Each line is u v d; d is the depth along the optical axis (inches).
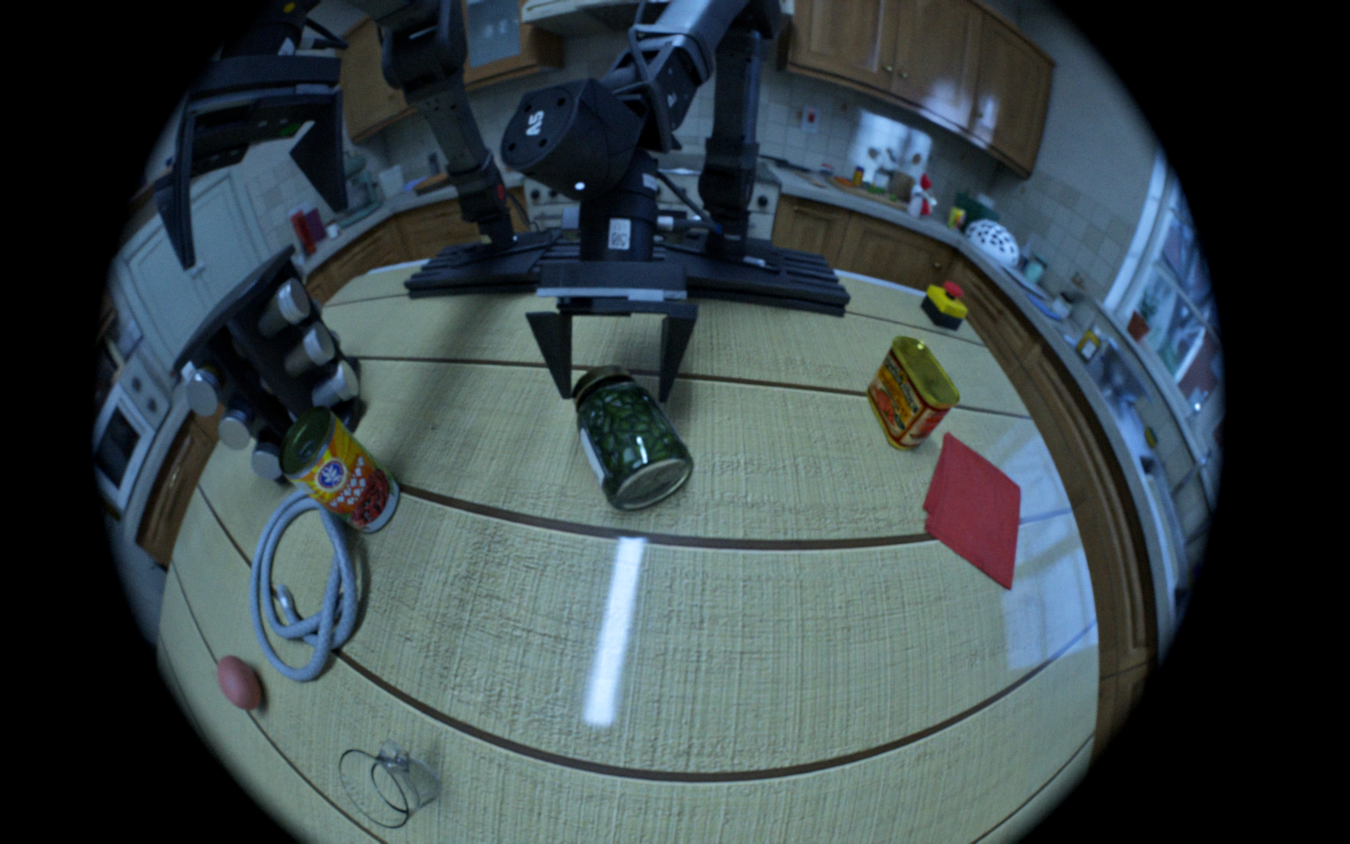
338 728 3.71
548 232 21.19
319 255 31.40
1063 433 18.03
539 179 6.24
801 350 16.04
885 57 23.60
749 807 4.14
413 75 6.63
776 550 9.60
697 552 9.64
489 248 19.06
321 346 9.42
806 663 7.13
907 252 41.24
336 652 5.73
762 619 8.17
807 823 3.36
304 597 6.62
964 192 40.63
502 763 4.85
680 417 13.13
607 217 7.97
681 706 6.54
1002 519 9.02
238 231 20.53
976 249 33.08
